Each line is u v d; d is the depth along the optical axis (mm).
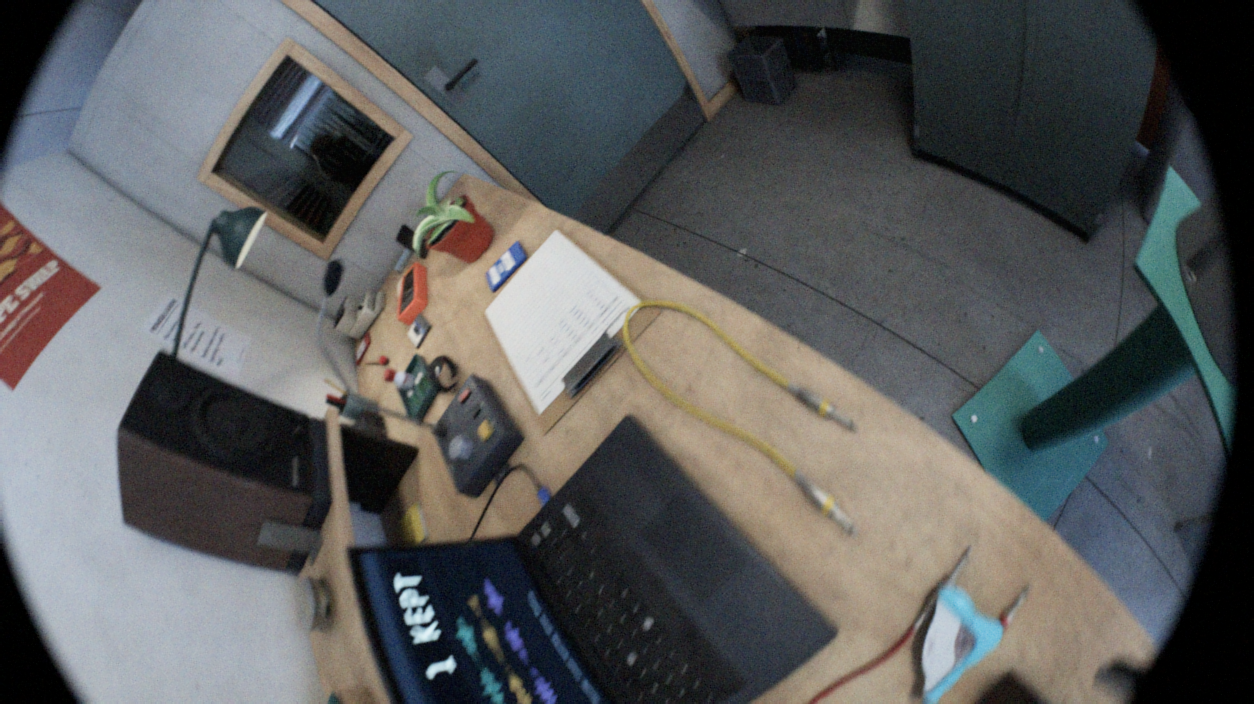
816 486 286
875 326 950
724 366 396
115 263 342
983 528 184
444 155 1156
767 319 1171
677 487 352
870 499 261
